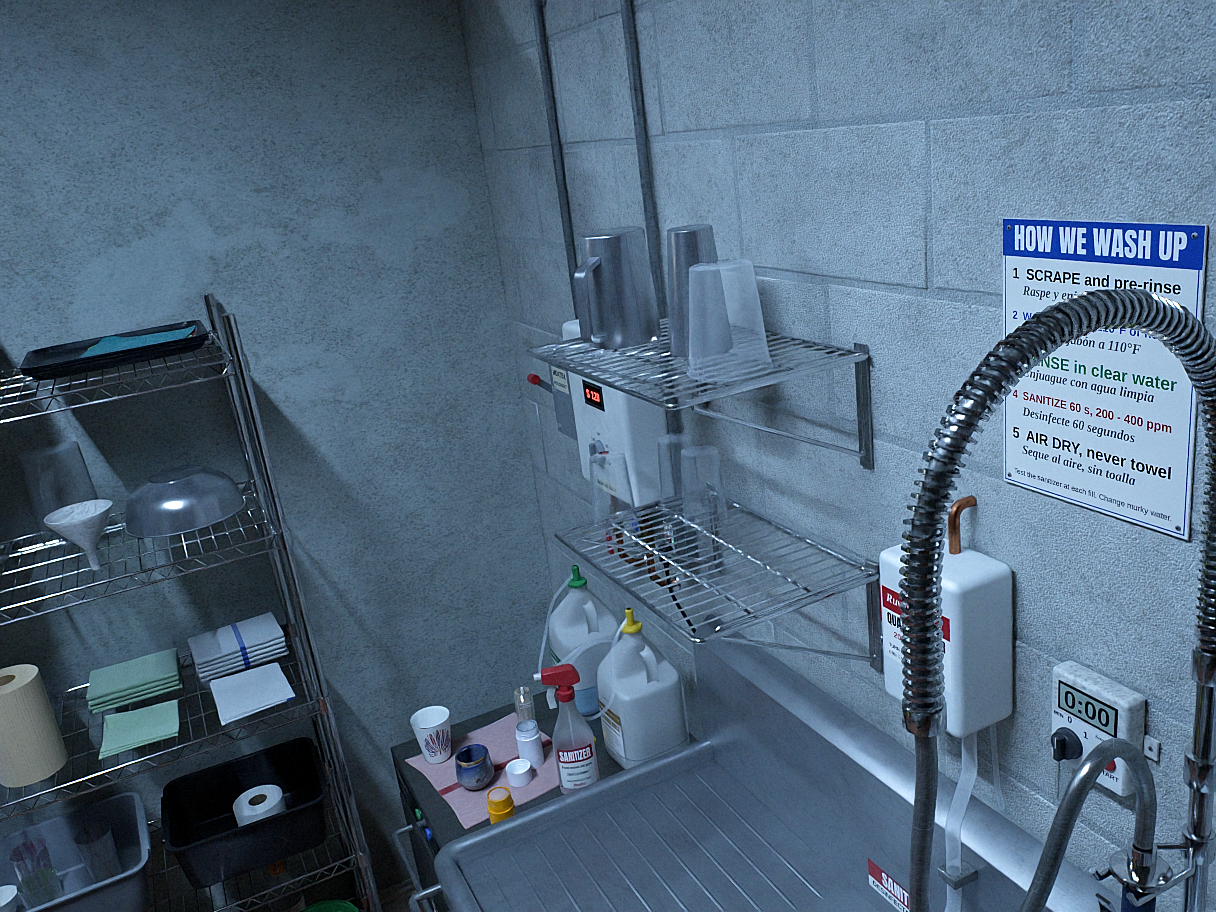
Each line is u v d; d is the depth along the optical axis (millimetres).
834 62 1265
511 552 2770
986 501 1218
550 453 2579
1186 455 957
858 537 1471
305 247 2350
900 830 1453
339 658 2625
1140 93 913
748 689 1775
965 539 1268
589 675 2212
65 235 2135
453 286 2525
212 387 2334
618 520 1759
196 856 2185
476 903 1653
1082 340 1030
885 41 1178
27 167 2077
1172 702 1048
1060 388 1070
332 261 2384
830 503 1513
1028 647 1216
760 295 1543
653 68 1656
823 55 1280
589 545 2492
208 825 2436
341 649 2621
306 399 2433
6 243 2093
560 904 1665
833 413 1453
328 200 2348
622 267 1524
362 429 2509
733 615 1889
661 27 1603
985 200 1103
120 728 2117
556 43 1955
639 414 1892
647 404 1894
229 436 2376
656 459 1931
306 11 2235
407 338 2505
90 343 2145
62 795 2402
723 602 1913
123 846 2390
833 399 1444
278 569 2458
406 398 2540
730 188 1544
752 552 1767
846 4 1220
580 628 2221
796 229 1419
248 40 2199
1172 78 882
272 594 2508
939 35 1104
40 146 2079
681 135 1634
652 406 1900
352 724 2684
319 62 2270
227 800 2459
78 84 2082
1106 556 1077
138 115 2142
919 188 1186
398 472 2576
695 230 1394
